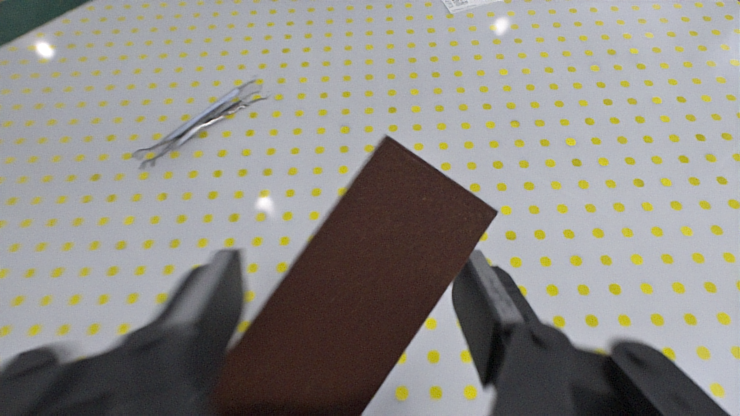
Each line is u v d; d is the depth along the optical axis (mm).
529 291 366
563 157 435
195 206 427
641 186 414
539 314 356
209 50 546
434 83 497
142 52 550
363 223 109
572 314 355
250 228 411
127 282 389
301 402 105
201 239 407
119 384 72
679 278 366
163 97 507
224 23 572
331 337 106
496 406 64
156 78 524
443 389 330
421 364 340
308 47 540
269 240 403
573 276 371
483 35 535
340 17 567
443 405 325
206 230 412
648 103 466
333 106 486
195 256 399
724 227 388
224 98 481
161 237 411
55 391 73
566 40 523
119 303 379
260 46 545
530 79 493
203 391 98
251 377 106
